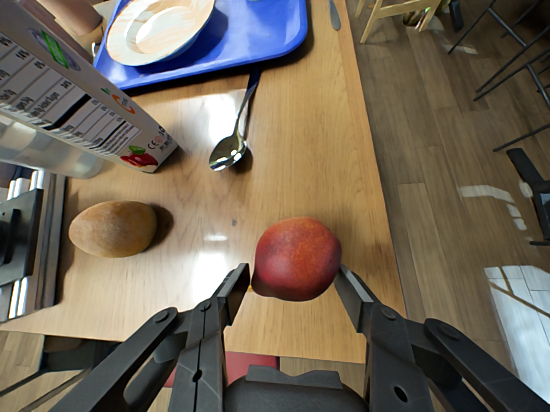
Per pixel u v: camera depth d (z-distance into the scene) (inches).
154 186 7.02
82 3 10.60
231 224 5.97
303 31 6.81
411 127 35.70
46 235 6.84
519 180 29.71
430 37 40.75
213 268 5.67
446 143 33.57
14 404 35.15
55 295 6.48
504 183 30.00
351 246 5.10
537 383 23.08
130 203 5.78
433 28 41.28
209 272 5.66
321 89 6.82
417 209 31.37
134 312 5.75
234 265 5.57
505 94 34.04
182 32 8.78
